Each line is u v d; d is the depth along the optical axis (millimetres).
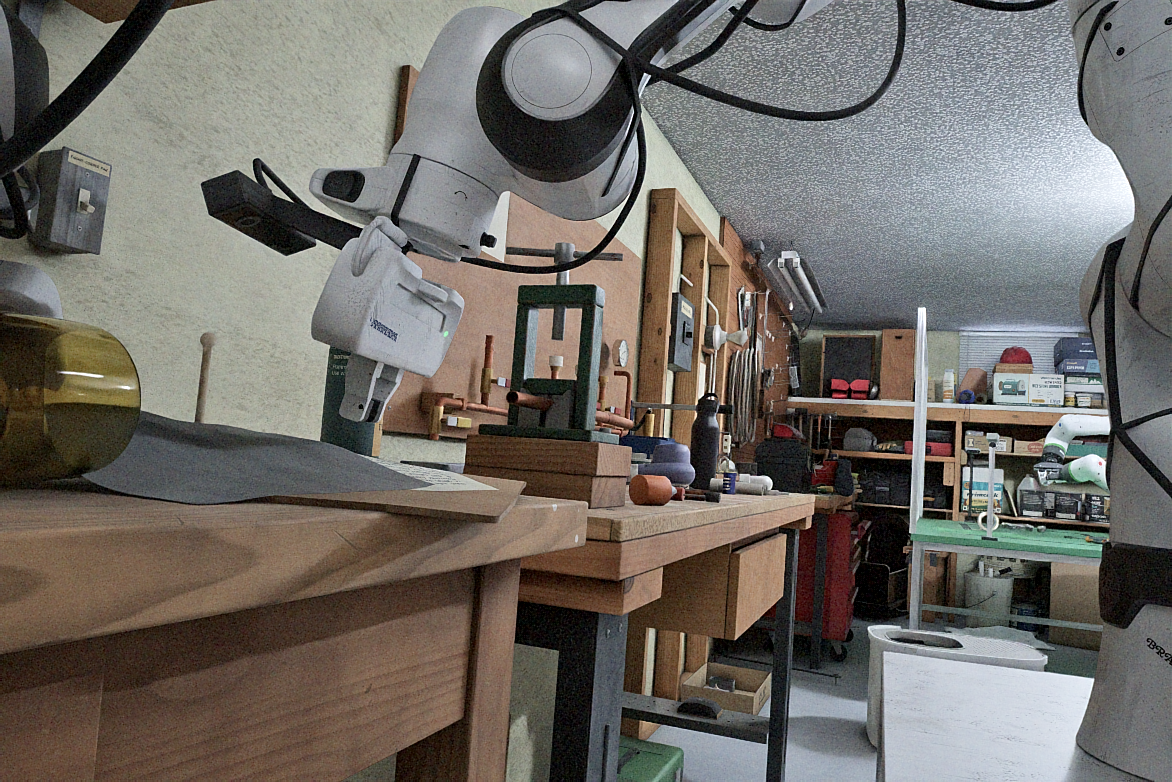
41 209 830
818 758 2641
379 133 1392
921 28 2110
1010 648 2821
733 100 501
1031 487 5710
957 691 661
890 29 2128
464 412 1657
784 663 2281
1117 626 519
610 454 947
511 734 1960
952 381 5680
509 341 1831
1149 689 490
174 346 1017
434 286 587
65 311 880
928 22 2079
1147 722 485
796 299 4999
